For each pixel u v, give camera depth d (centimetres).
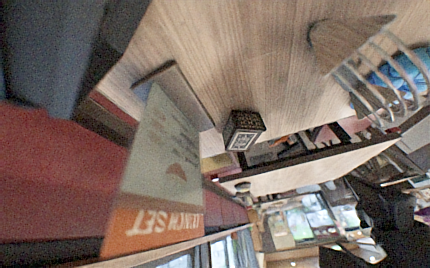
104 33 9.6
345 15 12.2
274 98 19.9
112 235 6.1
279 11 11.4
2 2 6.2
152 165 10.0
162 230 8.9
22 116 29.9
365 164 346.7
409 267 11.2
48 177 31.5
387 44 15.0
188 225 11.7
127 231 6.8
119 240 6.3
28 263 27.2
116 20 10.0
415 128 136.1
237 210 250.2
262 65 15.4
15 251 25.1
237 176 53.2
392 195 11.6
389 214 13.6
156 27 11.2
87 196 38.3
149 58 13.2
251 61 14.8
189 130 18.8
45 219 28.9
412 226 13.9
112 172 47.9
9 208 24.5
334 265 14.3
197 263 95.4
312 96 20.6
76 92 5.6
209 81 16.2
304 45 14.1
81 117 46.0
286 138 150.8
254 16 11.5
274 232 602.2
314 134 87.4
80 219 35.1
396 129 46.0
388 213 13.6
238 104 19.9
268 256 565.0
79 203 36.0
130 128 58.0
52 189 31.6
